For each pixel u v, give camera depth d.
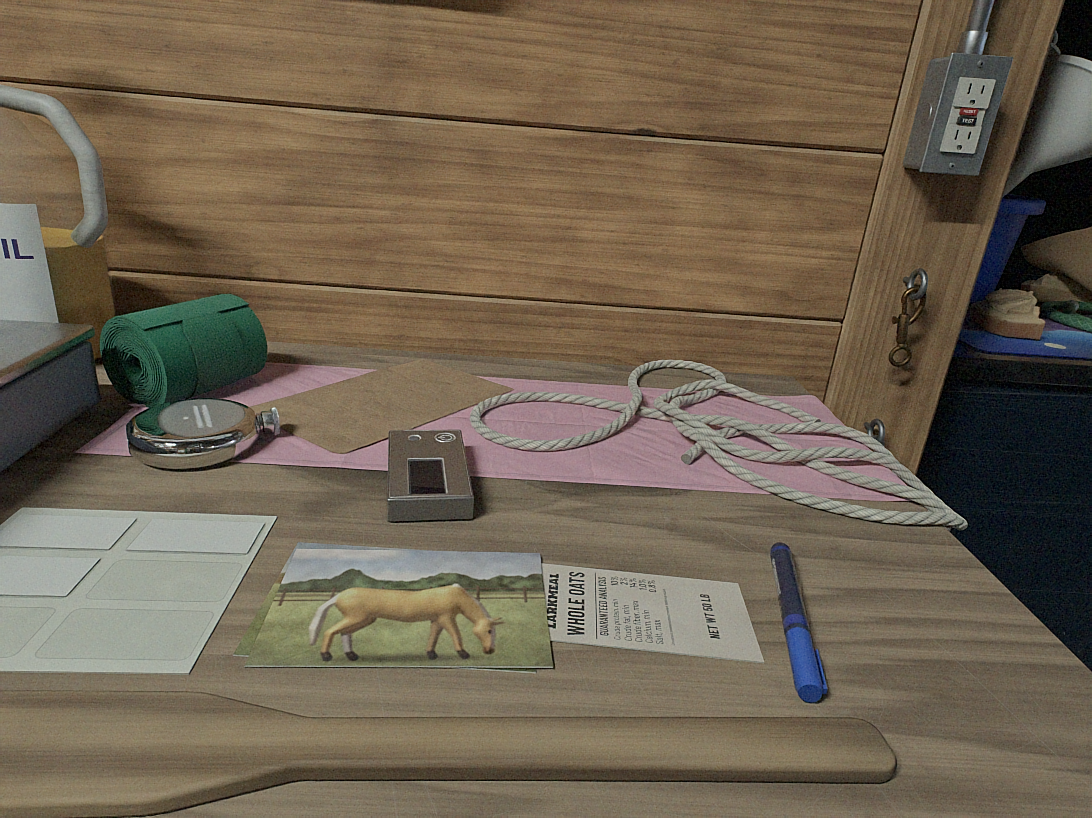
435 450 0.545
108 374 0.634
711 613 0.419
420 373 0.754
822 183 0.778
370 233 0.791
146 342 0.600
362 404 0.663
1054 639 0.424
